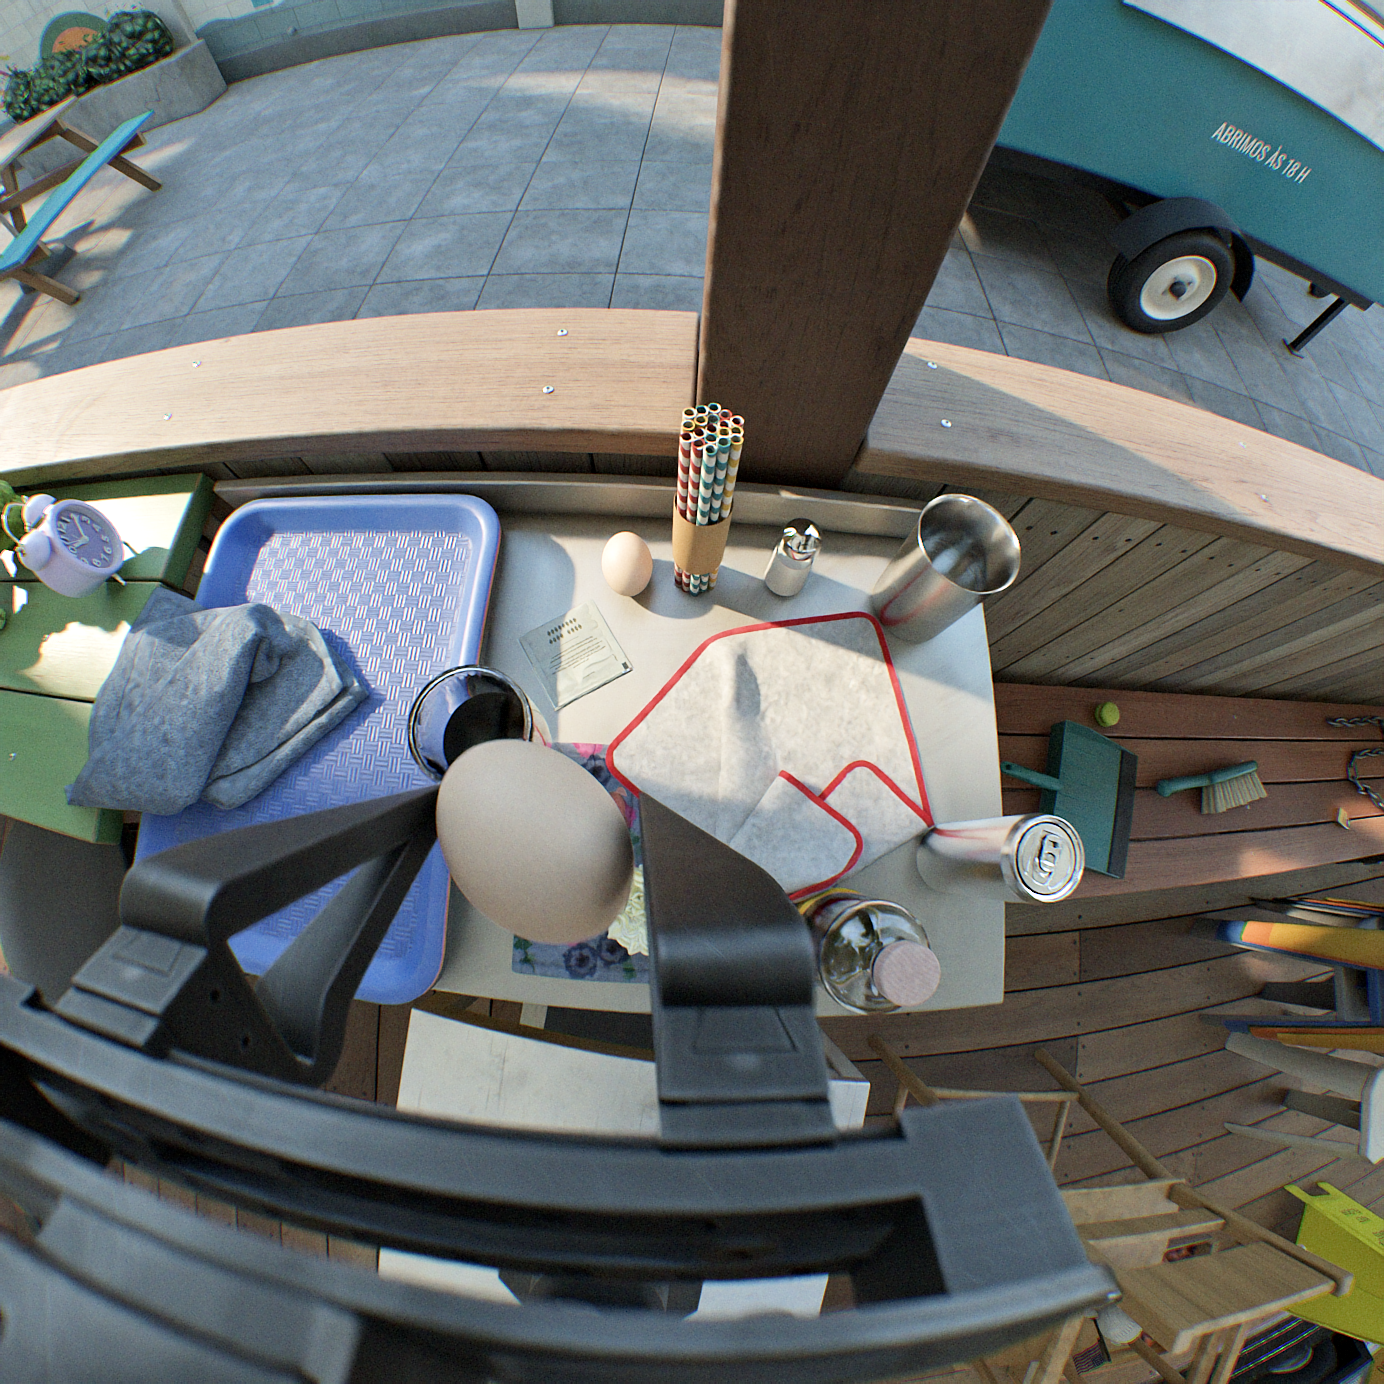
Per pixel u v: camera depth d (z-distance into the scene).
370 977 0.362
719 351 0.361
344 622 0.463
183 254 2.044
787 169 0.234
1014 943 1.229
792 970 0.064
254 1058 0.069
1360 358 2.265
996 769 0.460
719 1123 0.051
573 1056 0.479
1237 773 0.868
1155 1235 0.465
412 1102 0.454
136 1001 0.053
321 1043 0.086
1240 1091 1.069
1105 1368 0.765
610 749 0.452
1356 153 1.001
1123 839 0.874
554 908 0.115
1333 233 1.336
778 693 0.474
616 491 0.483
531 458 0.501
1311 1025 0.818
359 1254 0.928
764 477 0.498
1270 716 0.960
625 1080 0.474
